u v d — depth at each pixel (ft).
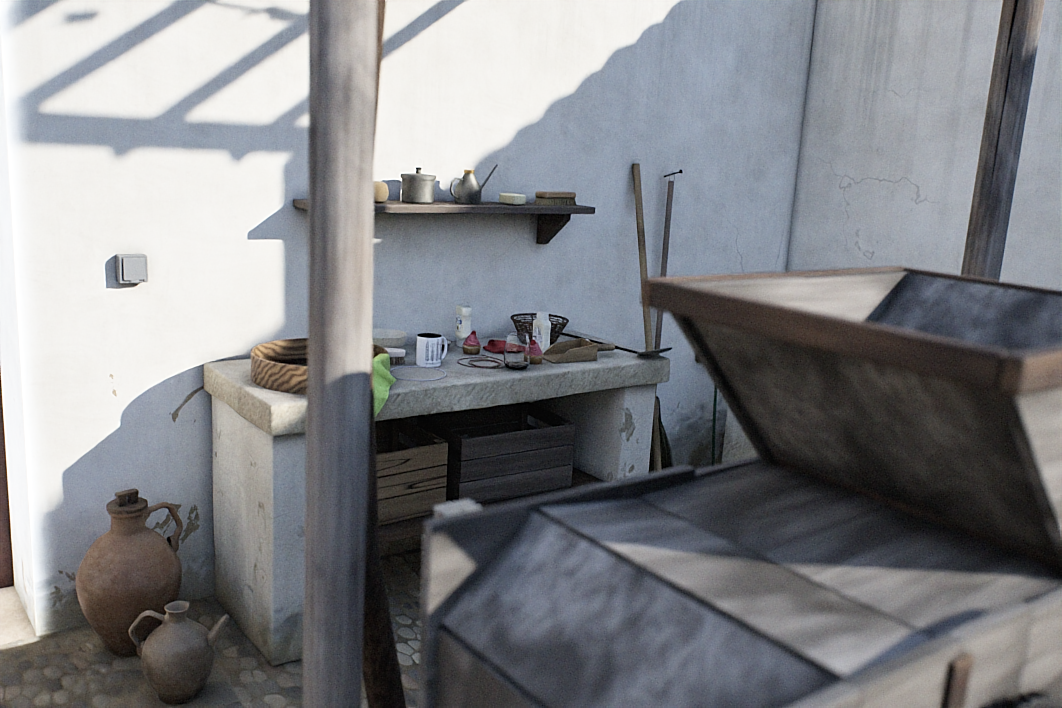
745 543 3.826
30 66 8.315
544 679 3.307
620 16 12.054
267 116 9.649
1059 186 11.654
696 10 12.787
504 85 11.241
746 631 3.034
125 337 9.271
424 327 11.292
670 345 13.852
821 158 14.347
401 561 11.492
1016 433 3.123
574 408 11.846
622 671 3.167
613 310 13.038
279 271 10.068
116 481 9.513
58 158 8.595
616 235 12.789
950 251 12.837
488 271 11.670
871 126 13.629
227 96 9.374
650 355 11.321
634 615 3.299
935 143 12.880
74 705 8.298
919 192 13.124
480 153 11.239
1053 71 11.599
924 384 3.334
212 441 9.894
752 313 3.634
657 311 13.378
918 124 13.054
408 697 8.710
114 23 8.641
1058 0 11.486
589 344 10.938
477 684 3.552
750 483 4.468
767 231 14.597
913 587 3.494
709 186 13.648
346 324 4.567
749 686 2.900
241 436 9.168
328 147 4.376
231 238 9.688
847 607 3.324
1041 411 3.110
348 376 4.633
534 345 10.486
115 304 9.150
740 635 3.035
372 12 4.350
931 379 3.282
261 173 9.736
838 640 3.031
